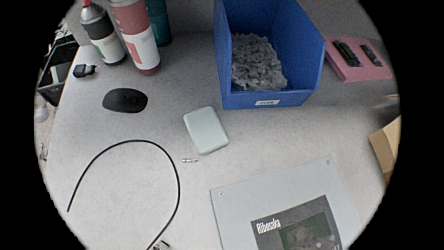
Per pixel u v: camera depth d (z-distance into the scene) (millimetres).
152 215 271
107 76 405
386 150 318
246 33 515
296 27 379
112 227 254
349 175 324
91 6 283
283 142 352
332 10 491
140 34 310
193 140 322
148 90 392
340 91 435
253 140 350
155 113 364
